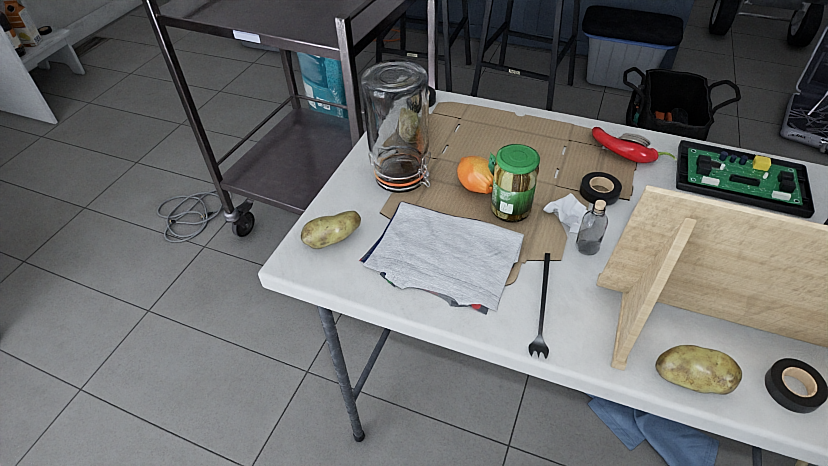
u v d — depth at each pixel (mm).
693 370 658
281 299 1724
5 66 2323
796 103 2380
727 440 1349
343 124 1911
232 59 2883
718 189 938
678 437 1359
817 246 482
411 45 2913
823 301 578
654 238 583
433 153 1038
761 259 542
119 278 1809
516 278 816
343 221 856
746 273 583
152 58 2934
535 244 862
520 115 1125
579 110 2419
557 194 944
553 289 801
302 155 1792
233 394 1493
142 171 2220
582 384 708
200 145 1599
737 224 497
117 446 1394
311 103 2355
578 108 2431
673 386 683
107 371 1555
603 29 2337
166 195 2105
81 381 1534
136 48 3029
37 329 1669
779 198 903
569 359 718
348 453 1367
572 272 823
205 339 1625
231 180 1714
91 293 1766
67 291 1776
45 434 1421
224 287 1766
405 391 1484
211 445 1391
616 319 759
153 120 2489
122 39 3122
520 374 1508
